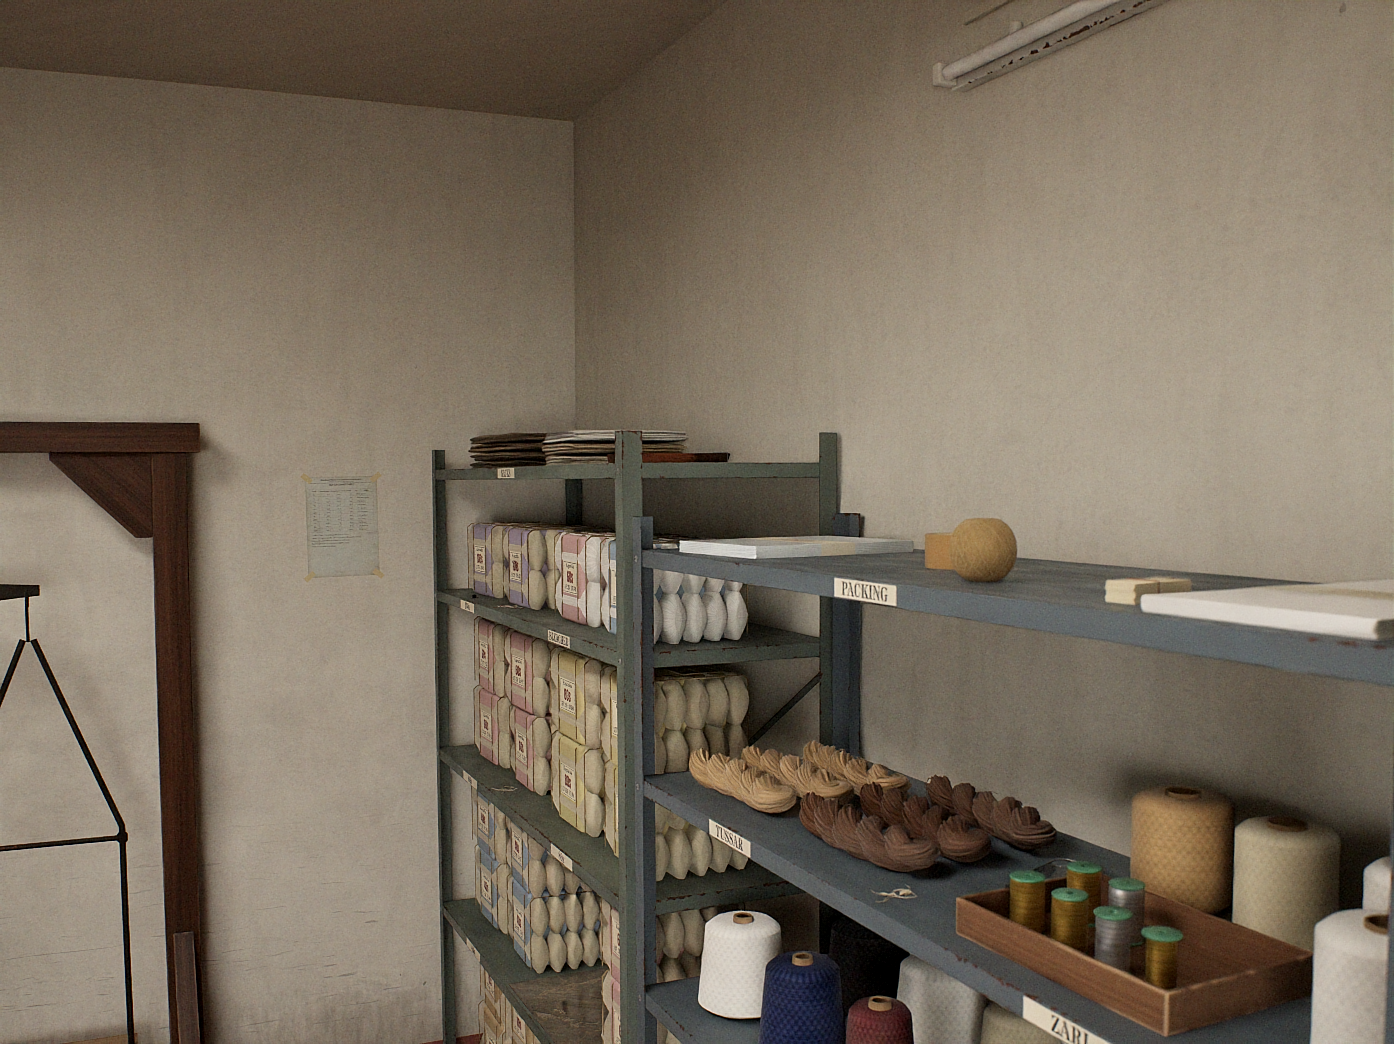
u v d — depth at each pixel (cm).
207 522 371.6
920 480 237.6
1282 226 161.6
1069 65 197.3
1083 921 146.3
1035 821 189.3
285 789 383.1
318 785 386.9
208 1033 376.4
